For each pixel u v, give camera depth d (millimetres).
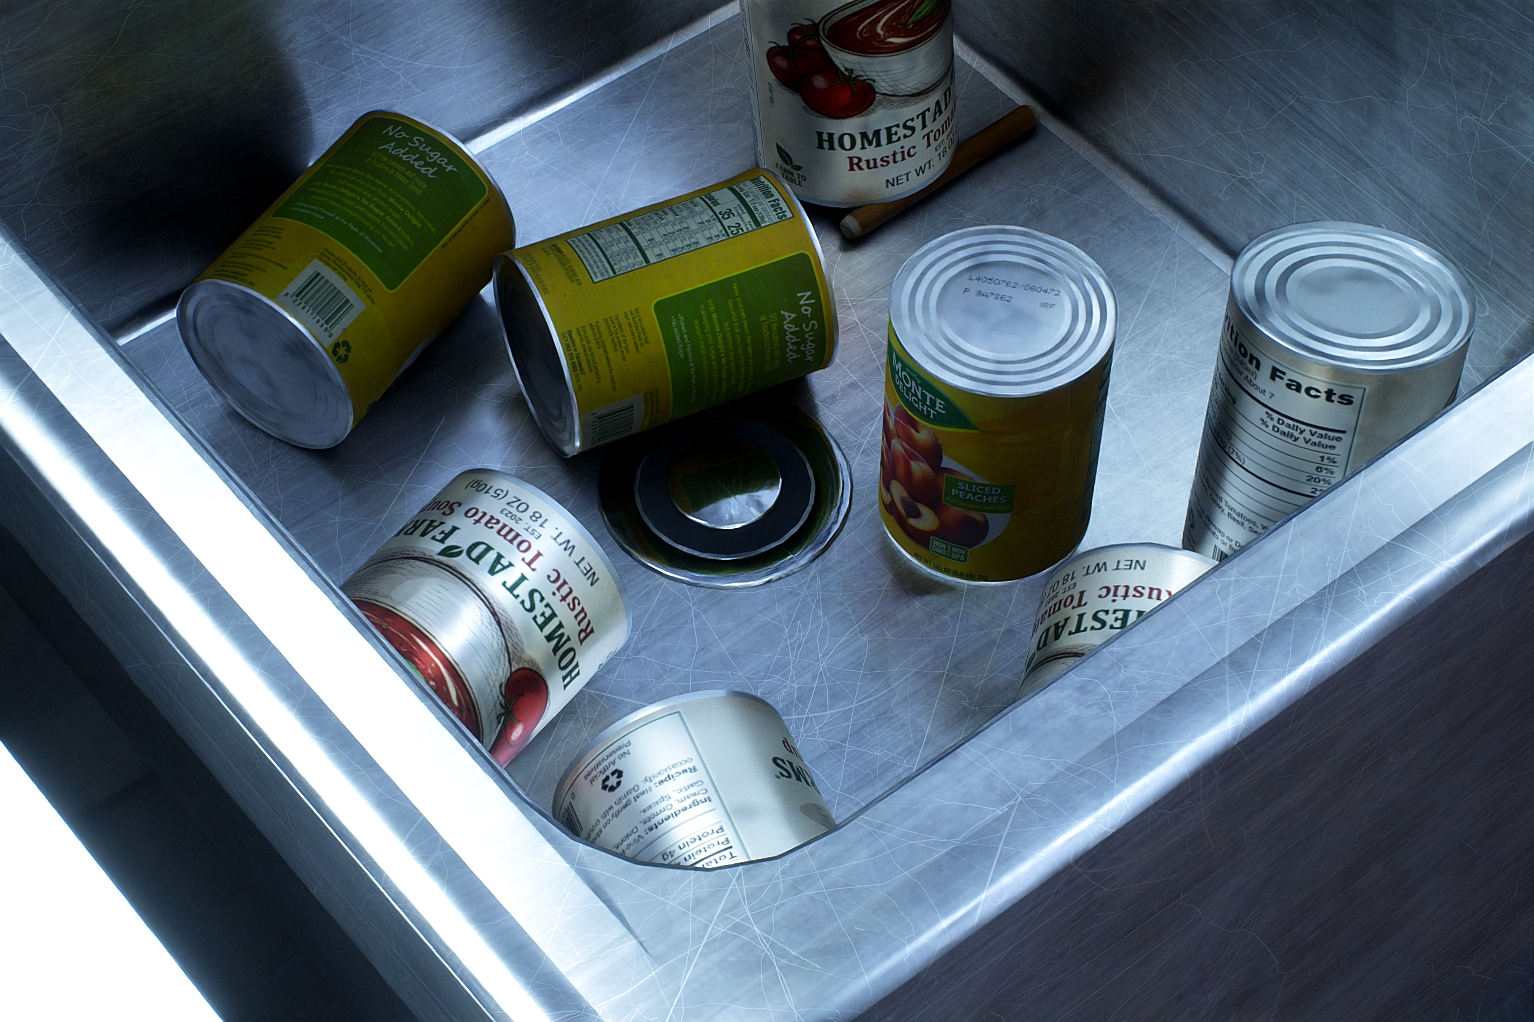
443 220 1097
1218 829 723
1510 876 936
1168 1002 799
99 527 727
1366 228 1034
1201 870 752
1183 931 772
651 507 1097
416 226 1090
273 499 1098
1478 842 891
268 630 710
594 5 1211
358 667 704
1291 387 989
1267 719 699
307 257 1069
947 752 693
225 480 738
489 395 1130
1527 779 884
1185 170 1172
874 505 1099
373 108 1164
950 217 1189
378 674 703
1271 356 988
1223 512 1038
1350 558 726
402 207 1090
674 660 1055
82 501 732
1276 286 1009
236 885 1485
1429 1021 981
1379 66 1057
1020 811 680
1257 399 1001
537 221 1185
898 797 683
